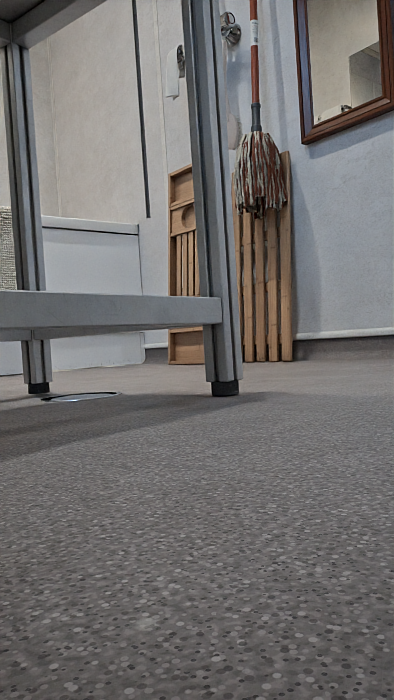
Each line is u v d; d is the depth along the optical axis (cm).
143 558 20.4
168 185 203.4
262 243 172.2
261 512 24.8
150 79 218.7
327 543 20.6
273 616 15.4
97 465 37.7
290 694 12.0
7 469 38.5
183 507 26.5
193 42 79.4
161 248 220.2
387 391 71.5
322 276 160.8
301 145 163.6
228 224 80.3
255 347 183.4
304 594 16.6
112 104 241.0
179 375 138.4
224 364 78.9
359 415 52.2
